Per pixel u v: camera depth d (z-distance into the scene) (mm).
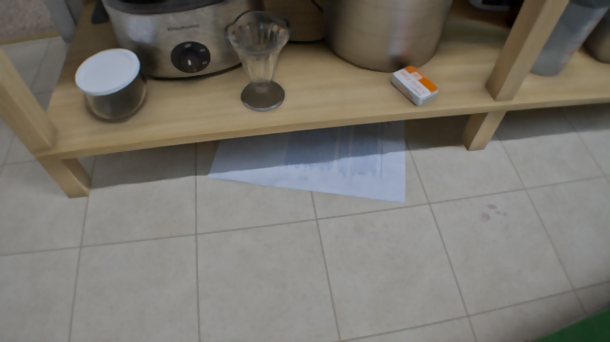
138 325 629
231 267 695
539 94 741
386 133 879
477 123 796
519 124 909
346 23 706
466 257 713
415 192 793
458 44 821
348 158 837
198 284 675
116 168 811
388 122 897
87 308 641
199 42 662
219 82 733
